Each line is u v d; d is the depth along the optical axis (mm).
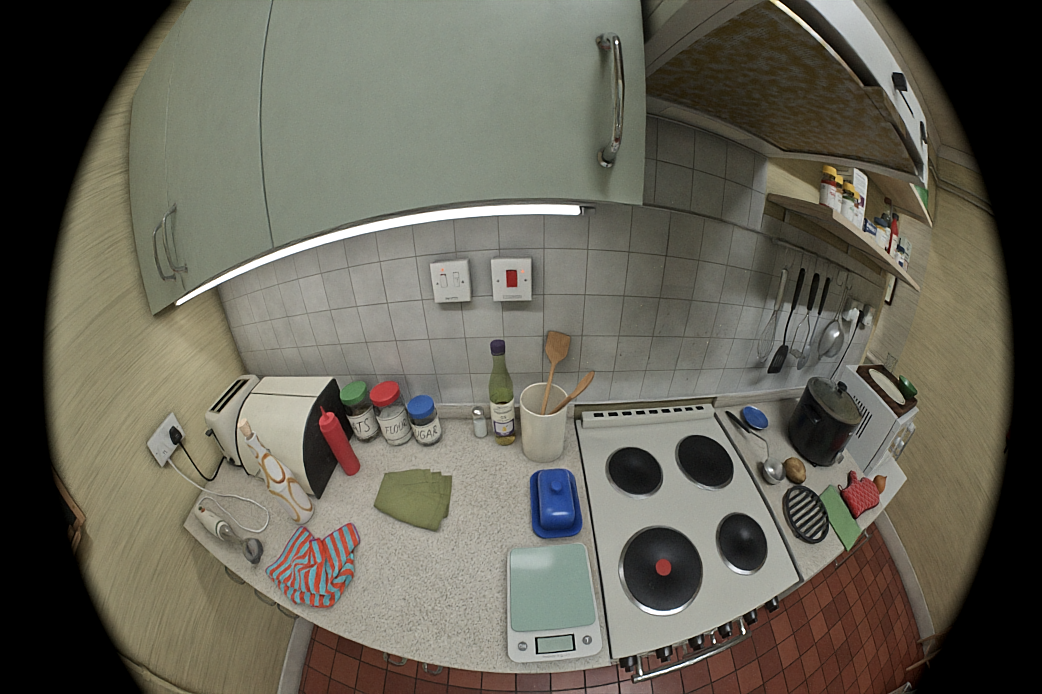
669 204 519
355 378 747
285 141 190
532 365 729
